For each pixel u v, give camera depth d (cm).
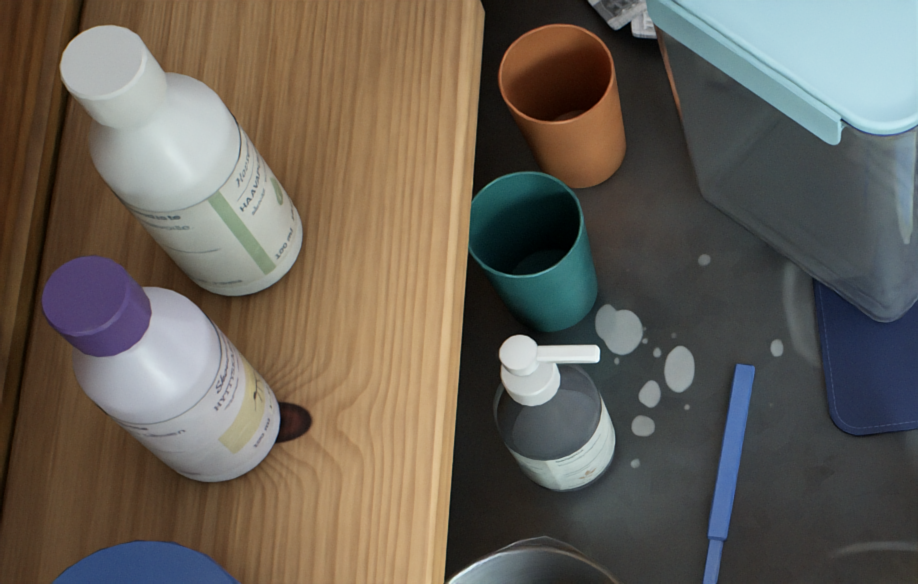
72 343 50.2
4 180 60.5
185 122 53.8
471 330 115.0
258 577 58.4
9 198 60.8
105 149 53.8
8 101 60.8
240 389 56.0
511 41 122.2
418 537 58.8
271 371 60.9
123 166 53.8
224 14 65.7
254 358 61.0
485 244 110.5
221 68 64.9
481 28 67.0
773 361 114.0
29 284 62.1
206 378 53.7
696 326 114.9
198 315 53.7
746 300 115.5
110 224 62.8
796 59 89.3
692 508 110.8
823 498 110.9
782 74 88.9
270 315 61.6
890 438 112.2
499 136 119.7
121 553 53.7
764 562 109.5
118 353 50.9
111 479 59.6
